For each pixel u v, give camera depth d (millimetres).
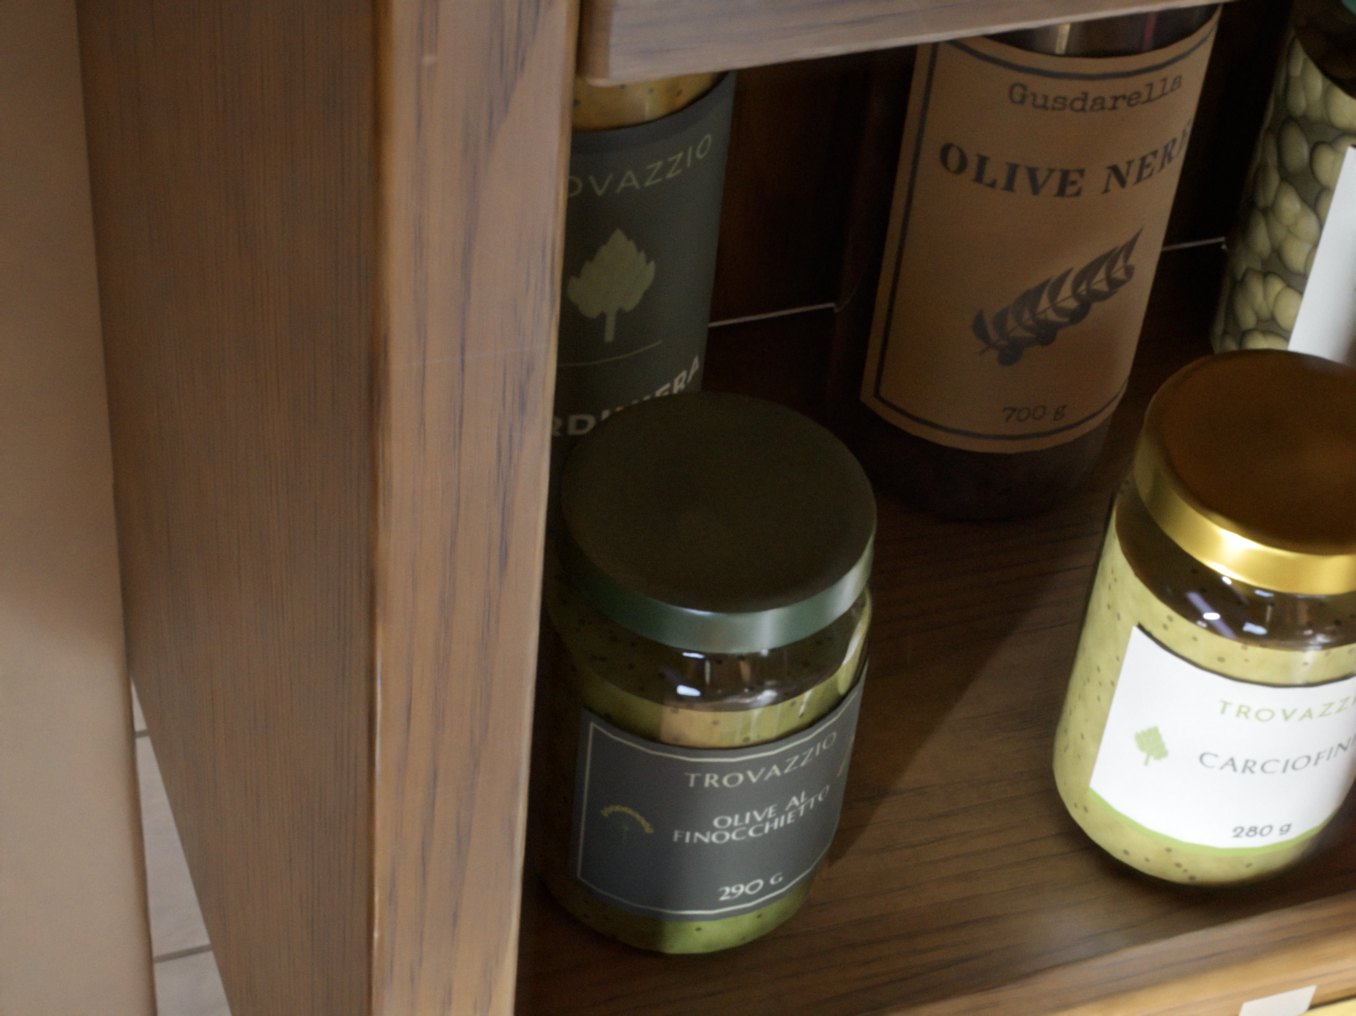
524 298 420
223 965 726
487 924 523
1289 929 646
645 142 605
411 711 475
